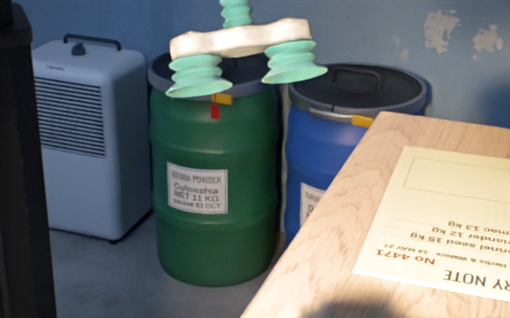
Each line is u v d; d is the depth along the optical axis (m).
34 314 1.042
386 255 0.592
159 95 2.084
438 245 0.605
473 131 0.791
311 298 0.548
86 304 2.137
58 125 2.290
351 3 2.150
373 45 2.168
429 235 0.617
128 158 2.347
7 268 1.008
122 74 2.254
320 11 2.186
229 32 0.423
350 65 2.150
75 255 2.342
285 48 0.425
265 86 2.054
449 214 0.645
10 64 0.924
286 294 0.551
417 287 0.560
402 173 0.708
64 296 2.168
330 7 2.173
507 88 2.089
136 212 2.439
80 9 2.436
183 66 0.425
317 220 0.639
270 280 0.566
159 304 2.137
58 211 2.401
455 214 0.646
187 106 2.030
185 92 0.443
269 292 0.553
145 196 2.478
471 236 0.617
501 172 0.711
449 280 0.565
